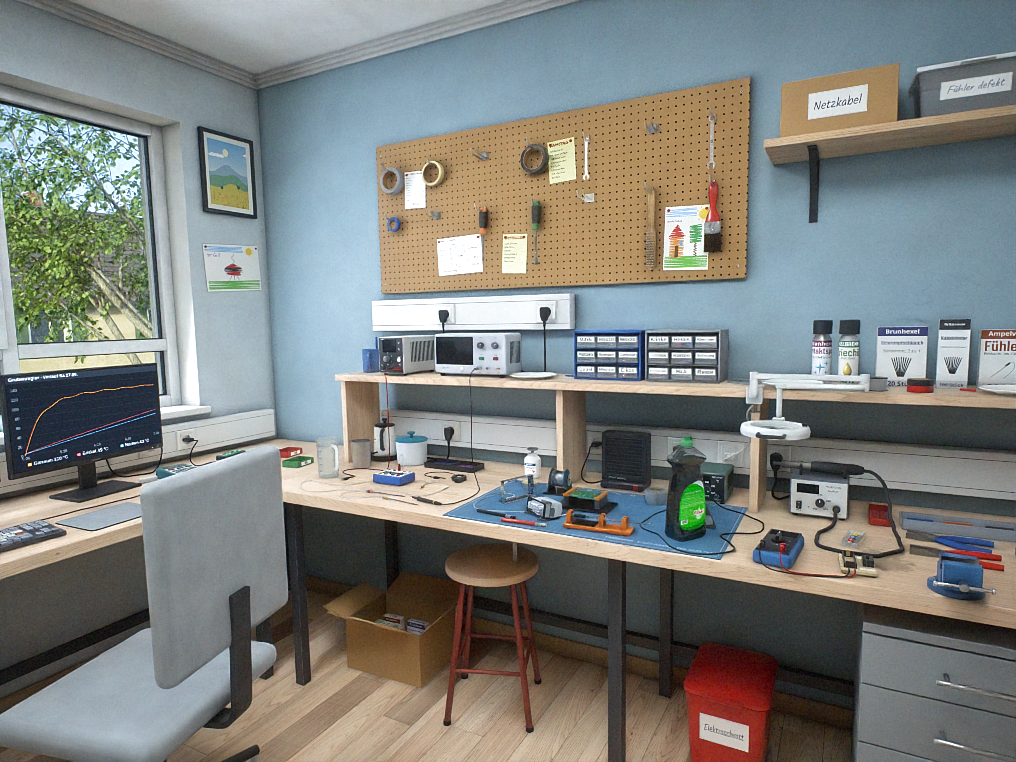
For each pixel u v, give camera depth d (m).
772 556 1.459
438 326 2.594
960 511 1.842
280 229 3.045
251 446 3.006
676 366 2.160
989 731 1.309
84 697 1.497
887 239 1.863
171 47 2.615
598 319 2.319
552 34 2.292
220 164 2.853
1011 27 1.681
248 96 2.984
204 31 2.512
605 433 2.159
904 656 1.370
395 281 2.717
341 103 2.788
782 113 1.764
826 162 1.918
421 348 2.525
